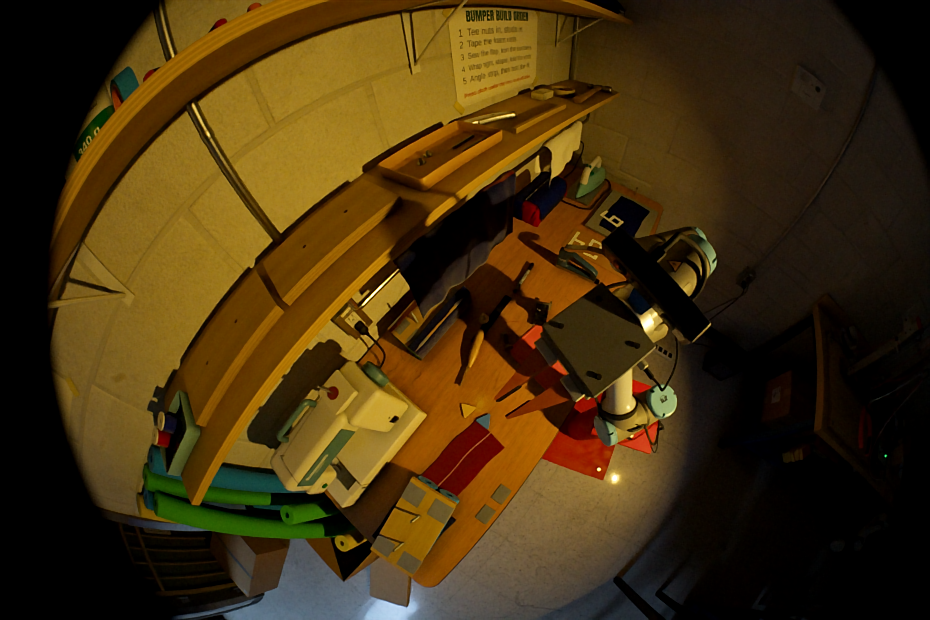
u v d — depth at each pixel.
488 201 0.501
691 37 0.475
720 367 1.264
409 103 0.454
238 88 0.169
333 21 0.182
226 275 0.305
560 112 0.614
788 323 0.957
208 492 0.269
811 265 0.685
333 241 0.333
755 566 0.574
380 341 0.791
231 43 0.059
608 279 0.891
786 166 0.557
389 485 0.566
